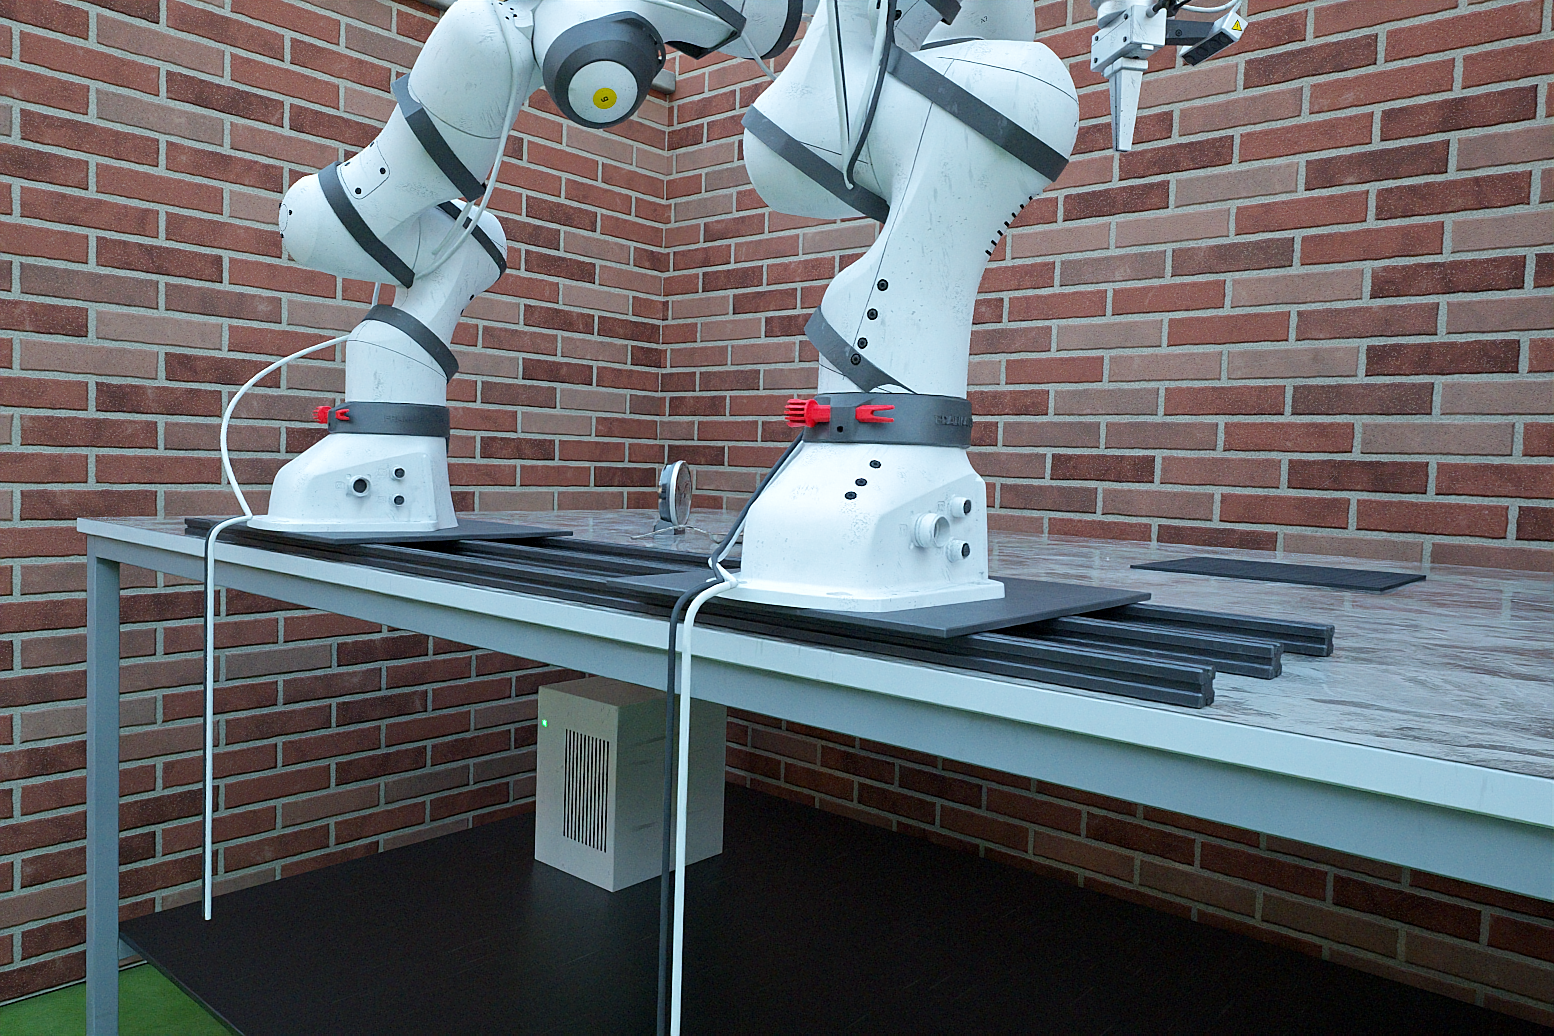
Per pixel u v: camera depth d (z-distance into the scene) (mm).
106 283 1892
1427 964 1729
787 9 1111
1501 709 573
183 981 1479
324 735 2238
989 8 1184
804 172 788
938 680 631
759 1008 1460
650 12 1069
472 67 1067
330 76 2166
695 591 687
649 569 976
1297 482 1845
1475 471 1676
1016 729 610
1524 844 457
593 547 1202
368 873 1875
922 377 761
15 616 1820
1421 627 888
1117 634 692
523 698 2606
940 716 643
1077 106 741
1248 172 1889
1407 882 1746
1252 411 1891
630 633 805
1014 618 674
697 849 1979
